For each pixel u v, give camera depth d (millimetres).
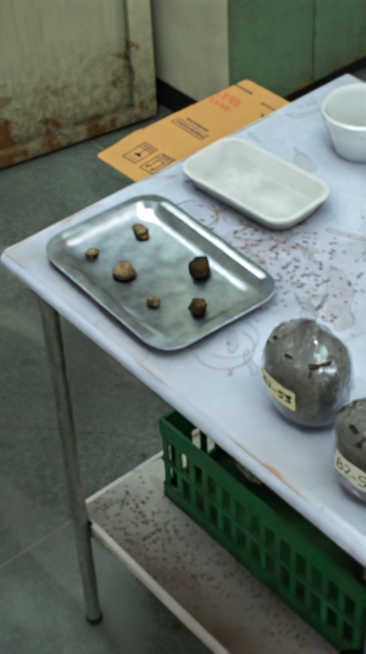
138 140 3263
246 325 1816
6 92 3617
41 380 3070
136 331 1784
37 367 3104
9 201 3616
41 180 3684
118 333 1816
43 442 2919
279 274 1895
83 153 3776
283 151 2132
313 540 2304
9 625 2553
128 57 3746
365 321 1810
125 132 3848
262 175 2074
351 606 2195
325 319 1817
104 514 2386
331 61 3838
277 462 1621
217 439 1675
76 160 3751
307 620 2179
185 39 3693
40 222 3536
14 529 2734
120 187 3640
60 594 2603
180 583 2260
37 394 3035
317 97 2250
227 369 1751
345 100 2127
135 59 3736
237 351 1777
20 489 2817
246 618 2200
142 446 2895
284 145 2145
